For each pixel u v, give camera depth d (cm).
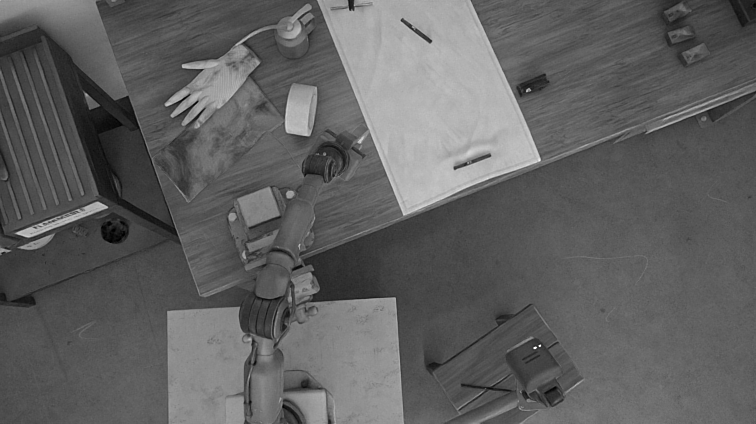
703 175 251.1
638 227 248.0
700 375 240.1
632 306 243.7
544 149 164.7
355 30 169.0
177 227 161.4
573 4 170.4
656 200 249.6
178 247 246.2
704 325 242.8
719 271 245.7
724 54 168.6
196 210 162.0
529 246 246.8
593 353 241.1
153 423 236.8
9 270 225.2
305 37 161.8
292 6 170.0
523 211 248.8
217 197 162.5
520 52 168.4
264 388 120.3
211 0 170.1
